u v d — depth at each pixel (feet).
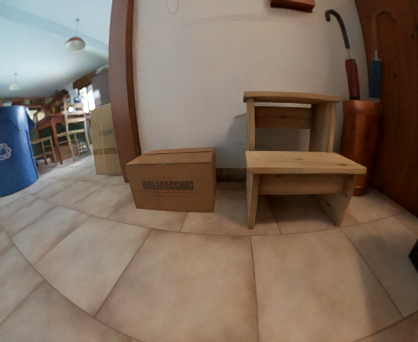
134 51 2.138
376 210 1.200
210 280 0.920
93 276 0.850
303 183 1.243
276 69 1.929
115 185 2.733
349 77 1.313
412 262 0.402
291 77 1.924
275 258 1.037
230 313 0.657
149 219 1.693
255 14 1.637
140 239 1.356
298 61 1.804
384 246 0.715
